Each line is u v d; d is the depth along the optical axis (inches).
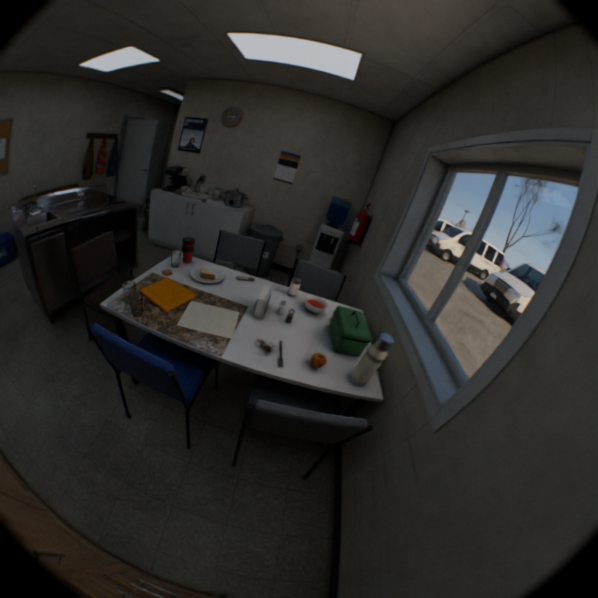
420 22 20.72
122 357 27.08
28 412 21.48
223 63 66.04
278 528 29.42
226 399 56.26
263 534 27.36
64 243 44.05
